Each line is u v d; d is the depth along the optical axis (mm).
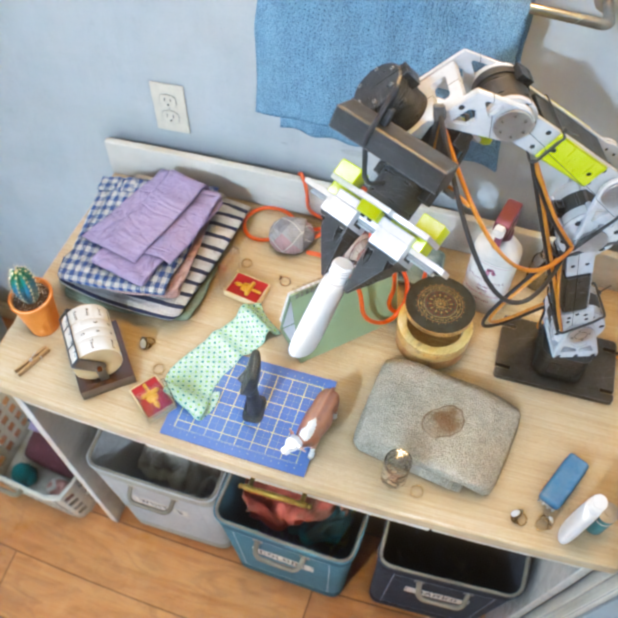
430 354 1097
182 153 1317
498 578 1564
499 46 828
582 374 1116
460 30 841
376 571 1491
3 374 1130
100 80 1258
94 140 1407
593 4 848
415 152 600
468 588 1334
